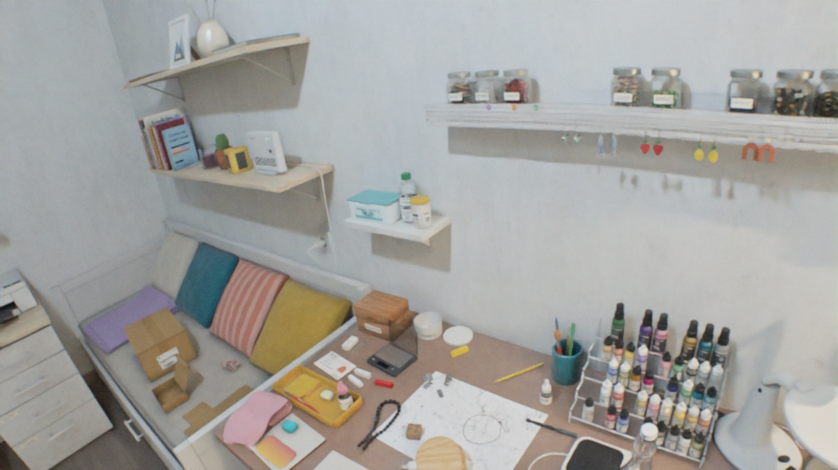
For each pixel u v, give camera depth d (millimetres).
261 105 1639
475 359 1297
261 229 2040
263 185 1405
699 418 860
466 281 1366
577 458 914
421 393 1198
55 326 2341
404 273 1531
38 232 2200
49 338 1843
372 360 1331
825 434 642
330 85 1368
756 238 804
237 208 2111
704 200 844
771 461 805
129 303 2468
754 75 644
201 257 2325
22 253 2150
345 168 1490
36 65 2046
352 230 1609
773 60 666
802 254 758
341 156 1477
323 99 1414
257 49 1200
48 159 2179
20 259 2146
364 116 1335
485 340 1370
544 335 1264
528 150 1054
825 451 622
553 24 884
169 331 1879
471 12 983
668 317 1000
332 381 1238
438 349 1361
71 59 2170
